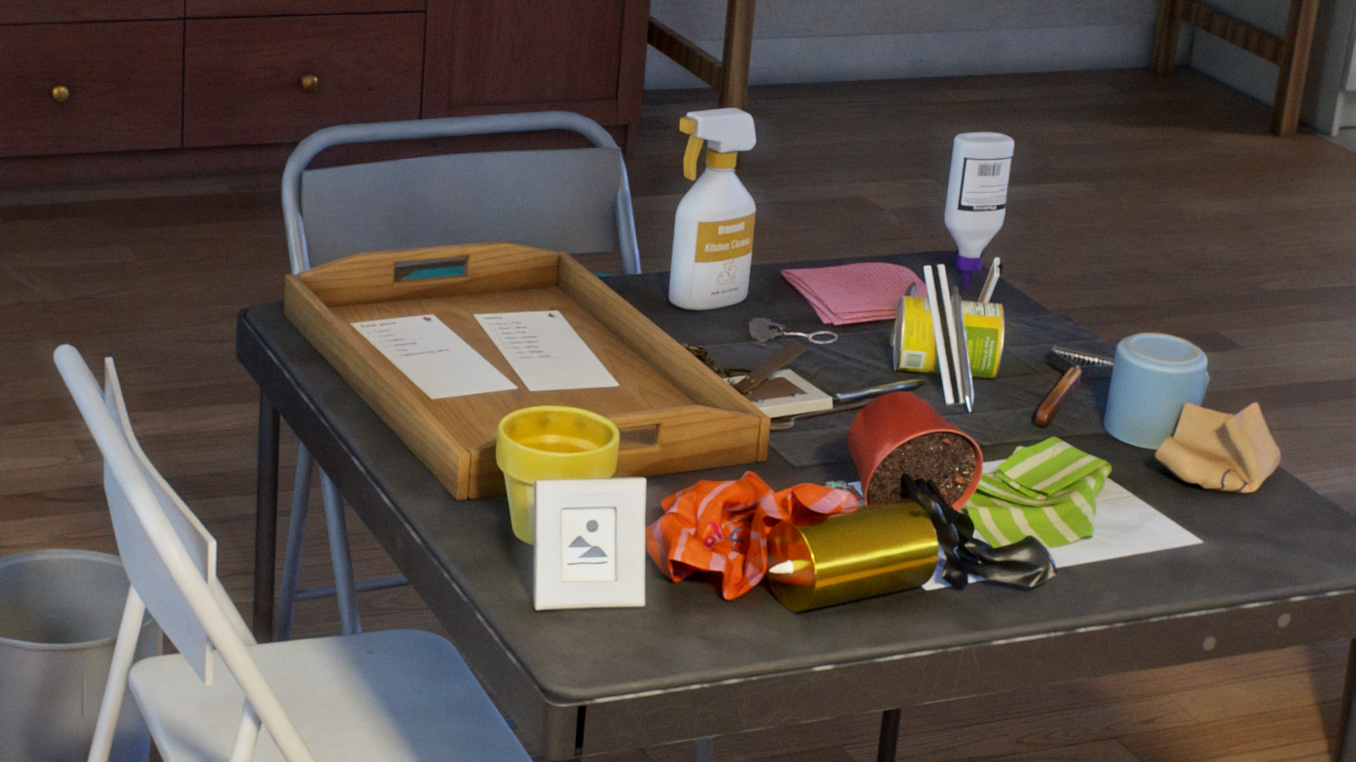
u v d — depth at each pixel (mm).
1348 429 4712
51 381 4424
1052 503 2505
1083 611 2336
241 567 3875
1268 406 4779
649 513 2443
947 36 6536
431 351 2725
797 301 2974
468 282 2876
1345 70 6316
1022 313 2999
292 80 5393
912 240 5436
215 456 4212
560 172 3289
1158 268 5407
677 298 2917
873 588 2293
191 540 2273
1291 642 2433
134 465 2280
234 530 3981
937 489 2420
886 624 2282
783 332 2871
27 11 5122
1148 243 5544
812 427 2653
